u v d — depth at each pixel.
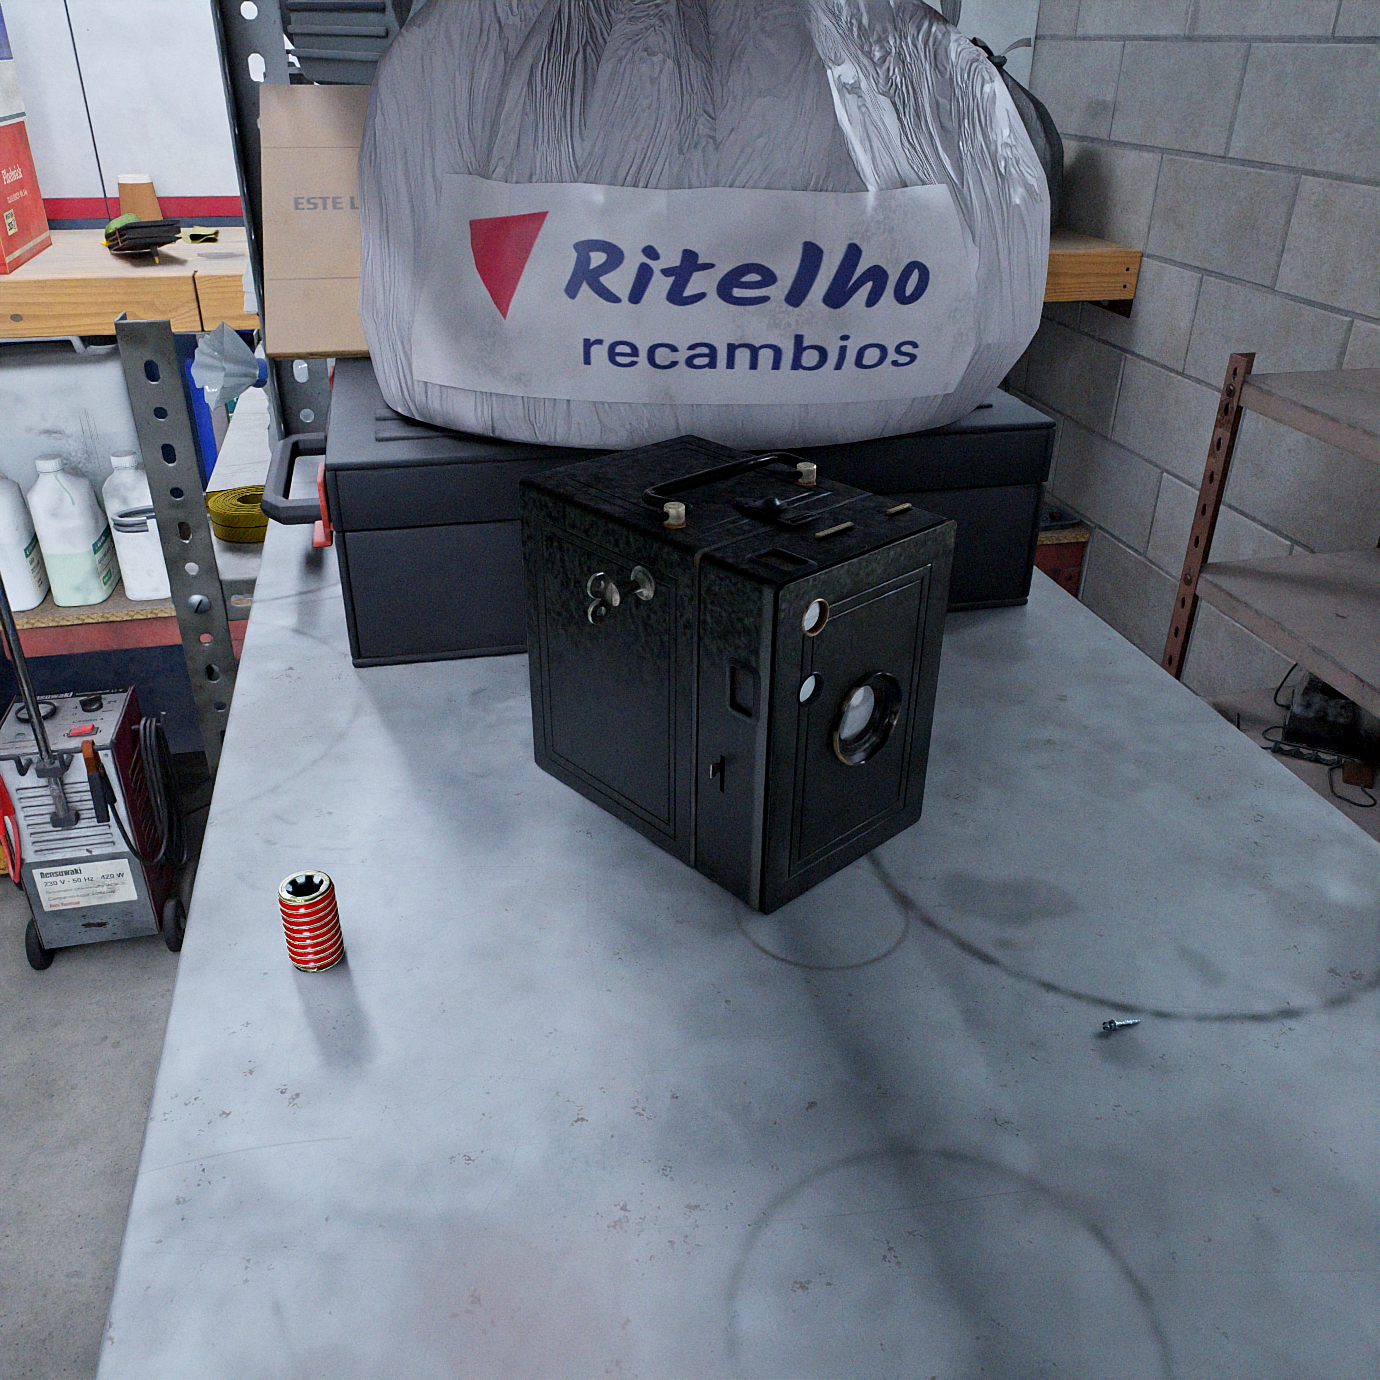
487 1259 0.270
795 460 0.405
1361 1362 0.252
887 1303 0.262
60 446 2.505
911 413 0.487
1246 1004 0.346
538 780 0.444
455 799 0.432
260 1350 0.251
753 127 0.429
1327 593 1.752
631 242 0.436
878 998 0.346
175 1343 0.252
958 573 0.568
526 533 0.406
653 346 0.450
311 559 0.625
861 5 0.453
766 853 0.365
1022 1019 0.339
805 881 0.386
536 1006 0.341
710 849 0.386
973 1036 0.333
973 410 0.555
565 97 0.432
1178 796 0.440
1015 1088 0.317
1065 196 2.791
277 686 0.504
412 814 0.423
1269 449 2.212
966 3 2.774
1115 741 0.474
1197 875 0.399
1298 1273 0.270
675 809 0.394
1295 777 0.452
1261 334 2.202
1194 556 1.817
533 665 0.430
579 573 0.390
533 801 0.432
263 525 0.956
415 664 0.524
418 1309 0.259
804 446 0.498
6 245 2.090
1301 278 2.090
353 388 0.574
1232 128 2.227
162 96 2.490
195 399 2.542
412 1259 0.270
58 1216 1.939
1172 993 0.349
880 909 0.382
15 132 2.216
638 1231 0.277
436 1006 0.340
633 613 0.375
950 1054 0.327
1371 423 1.496
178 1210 0.280
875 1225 0.280
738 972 0.355
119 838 2.317
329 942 0.349
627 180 0.430
